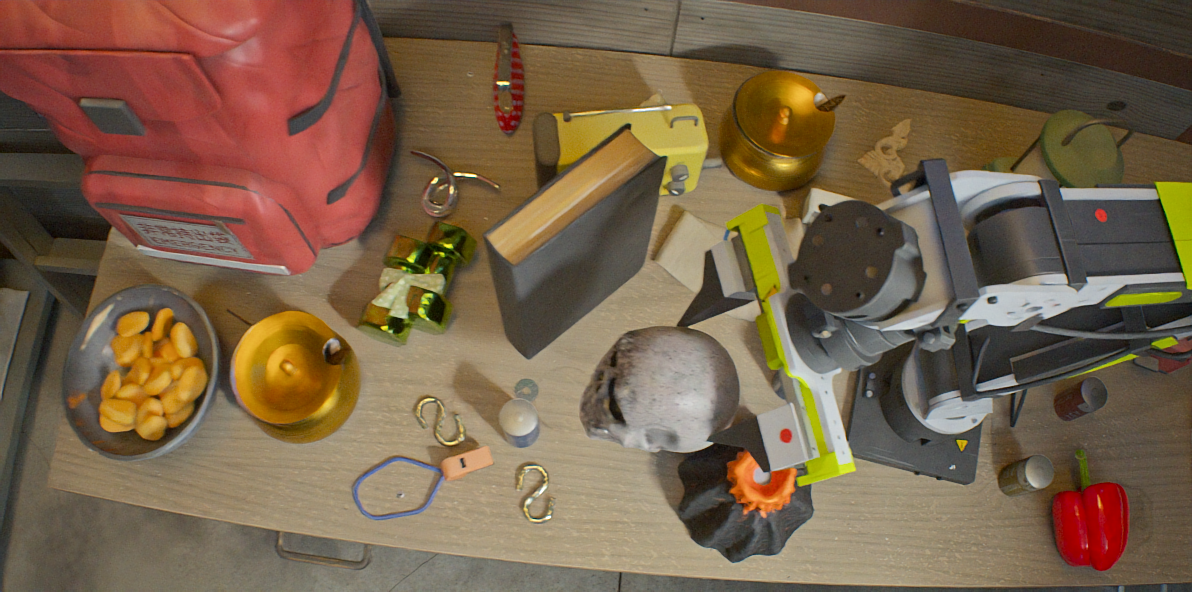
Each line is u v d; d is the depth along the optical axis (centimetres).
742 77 93.7
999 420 80.8
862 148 91.0
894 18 83.6
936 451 78.0
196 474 77.0
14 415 147.7
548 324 76.7
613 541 76.2
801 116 84.8
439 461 78.3
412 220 86.6
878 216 41.0
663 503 77.5
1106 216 42.2
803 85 85.0
